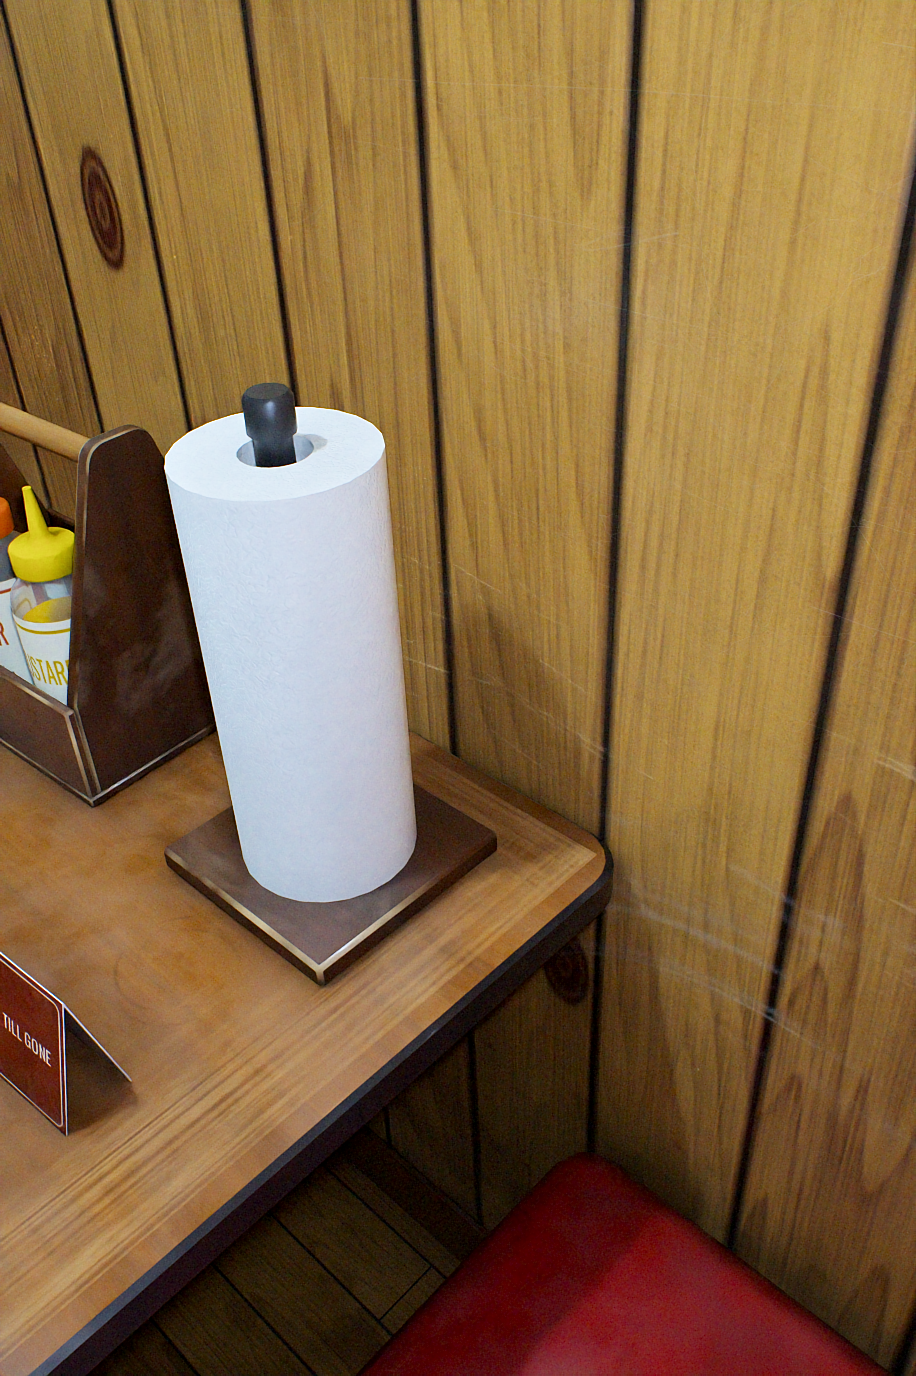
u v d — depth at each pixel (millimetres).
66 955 751
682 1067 885
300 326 798
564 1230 910
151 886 797
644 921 835
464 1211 1298
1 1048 669
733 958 786
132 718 859
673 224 567
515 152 611
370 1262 1361
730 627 656
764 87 507
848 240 512
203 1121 651
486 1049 1092
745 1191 902
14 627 884
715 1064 854
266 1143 639
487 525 758
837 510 576
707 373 592
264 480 606
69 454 796
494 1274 884
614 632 722
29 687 840
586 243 606
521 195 621
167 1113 656
